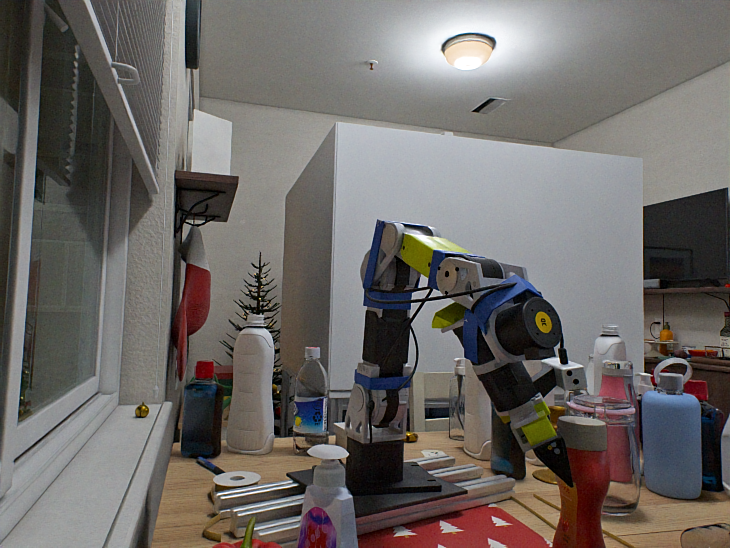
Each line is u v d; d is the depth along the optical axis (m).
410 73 3.736
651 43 3.274
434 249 0.694
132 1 0.848
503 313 0.599
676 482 0.923
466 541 0.722
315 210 2.202
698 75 3.691
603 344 1.229
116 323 1.326
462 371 1.304
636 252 2.201
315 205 2.207
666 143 3.915
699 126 3.667
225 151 1.575
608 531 0.774
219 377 2.836
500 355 0.597
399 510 0.768
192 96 2.967
